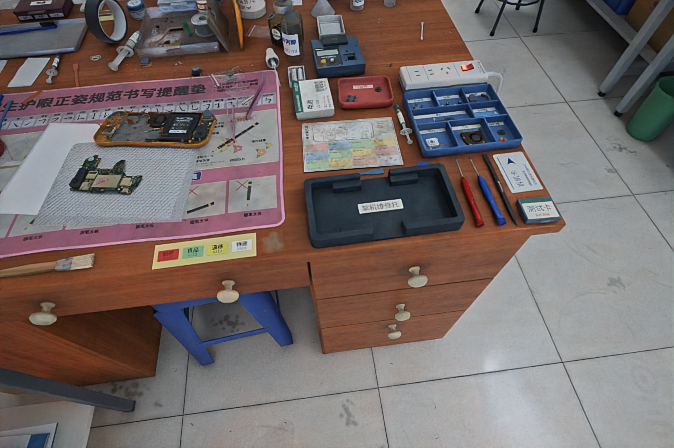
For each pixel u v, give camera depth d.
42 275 0.512
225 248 0.531
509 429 1.051
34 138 0.660
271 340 1.200
